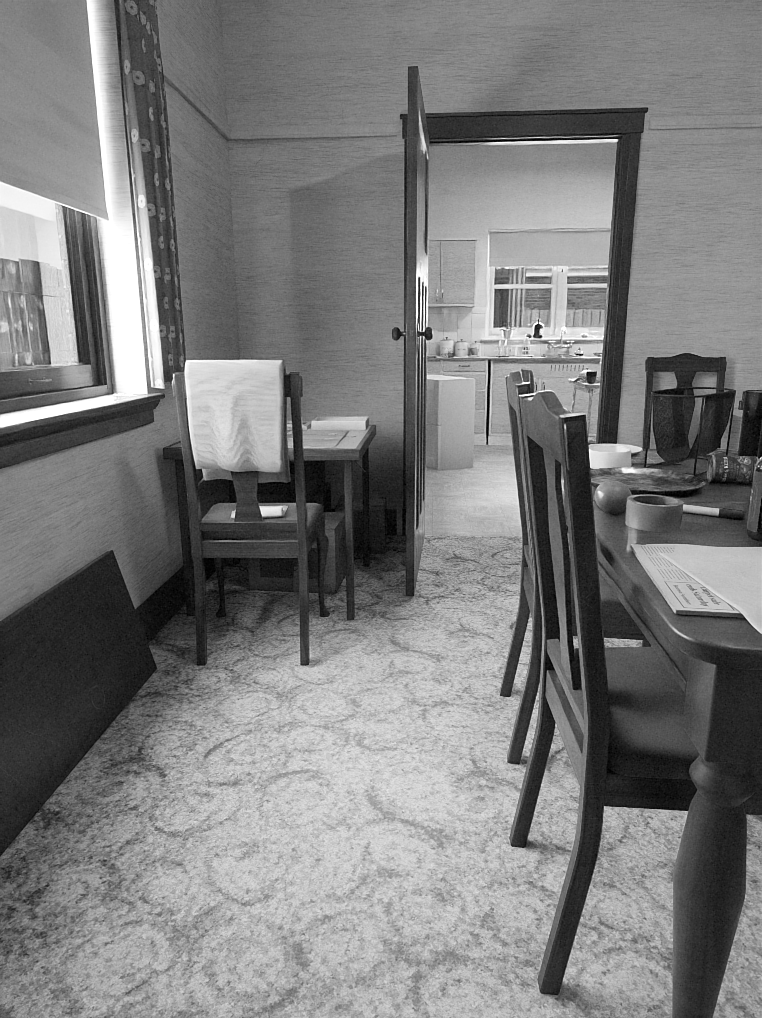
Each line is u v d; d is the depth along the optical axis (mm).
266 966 1268
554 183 7172
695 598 934
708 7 3302
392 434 3900
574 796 1733
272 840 1586
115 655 2160
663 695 1253
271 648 2565
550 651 1397
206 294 3286
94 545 2228
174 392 2189
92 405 2169
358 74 3476
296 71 3493
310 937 1329
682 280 3600
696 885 954
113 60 2355
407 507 2960
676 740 1118
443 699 2199
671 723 1162
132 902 1413
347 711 2131
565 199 7201
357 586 3200
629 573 1060
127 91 2265
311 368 3844
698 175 3477
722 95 3386
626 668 1355
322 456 2634
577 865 1145
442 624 2773
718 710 876
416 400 2908
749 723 878
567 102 3440
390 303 3731
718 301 3612
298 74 3496
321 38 3450
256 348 3839
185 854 1544
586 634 1047
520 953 1293
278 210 3658
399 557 3618
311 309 3768
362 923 1360
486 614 2871
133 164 2323
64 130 2169
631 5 3322
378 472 3959
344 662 2452
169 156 2496
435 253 7147
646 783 1105
